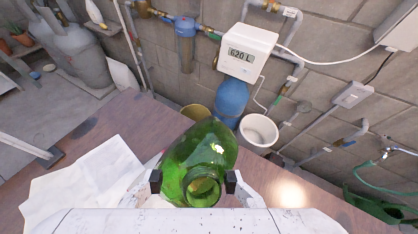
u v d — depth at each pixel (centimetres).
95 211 10.1
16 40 164.6
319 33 58.8
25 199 42.3
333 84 68.8
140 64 141.3
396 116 65.0
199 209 10.5
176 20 74.6
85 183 45.2
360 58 57.7
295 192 46.8
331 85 69.6
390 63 54.5
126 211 10.2
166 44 105.6
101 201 41.8
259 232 9.2
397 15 42.8
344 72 63.5
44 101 150.3
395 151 75.6
